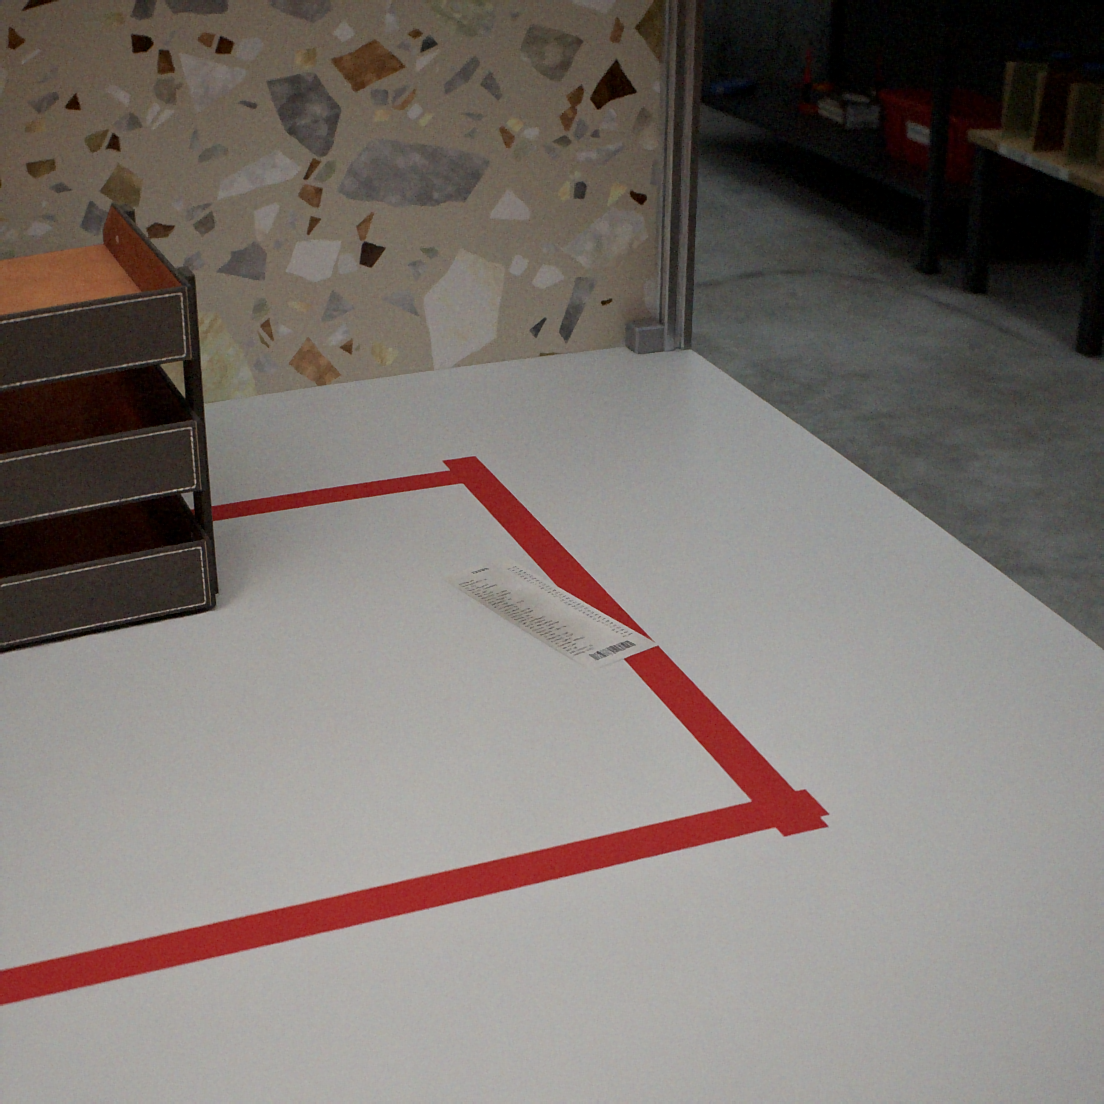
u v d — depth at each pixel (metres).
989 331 4.406
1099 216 4.086
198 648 1.228
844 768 1.105
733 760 1.111
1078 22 4.928
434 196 1.607
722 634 1.250
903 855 1.027
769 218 5.274
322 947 0.952
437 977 0.932
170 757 1.110
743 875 1.010
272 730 1.137
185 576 1.250
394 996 0.919
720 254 4.917
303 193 1.558
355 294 1.629
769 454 1.529
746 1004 0.915
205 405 1.623
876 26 5.949
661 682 1.192
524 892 0.995
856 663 1.218
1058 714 1.164
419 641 1.237
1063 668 1.217
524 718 1.152
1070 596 3.140
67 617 1.228
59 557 1.331
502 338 1.709
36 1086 0.855
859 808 1.068
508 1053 0.883
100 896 0.987
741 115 5.610
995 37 5.330
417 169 1.587
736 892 0.997
